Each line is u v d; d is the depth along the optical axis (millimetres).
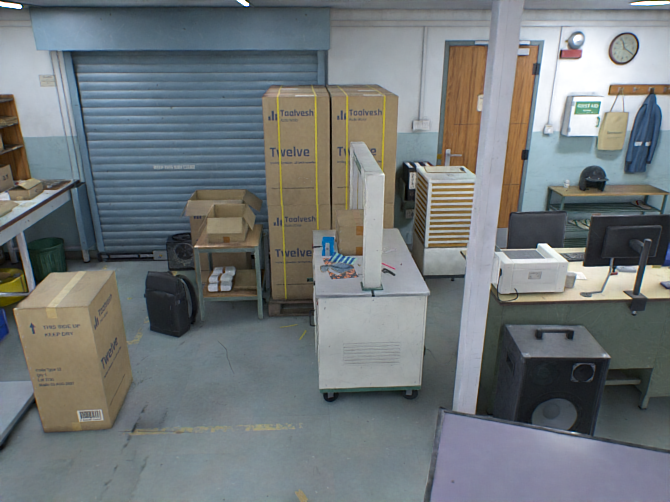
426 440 2880
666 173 5338
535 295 2830
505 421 1440
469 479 1255
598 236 2844
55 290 2863
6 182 4622
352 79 4846
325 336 2948
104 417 2940
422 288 2913
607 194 5045
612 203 5388
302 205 3907
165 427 2981
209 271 4728
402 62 4815
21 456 2773
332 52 4752
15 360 3616
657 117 5027
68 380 2835
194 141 4928
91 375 2837
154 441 2876
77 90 4730
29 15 4515
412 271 3131
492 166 2386
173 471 2674
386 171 3846
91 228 5103
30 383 3178
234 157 5001
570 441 1373
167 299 3785
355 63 4796
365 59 4788
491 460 1312
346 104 3659
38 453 2793
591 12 4744
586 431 2643
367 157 3065
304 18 4363
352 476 2641
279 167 3792
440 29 4729
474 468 1288
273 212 3916
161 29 4336
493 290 2888
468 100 4970
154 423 3012
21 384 3169
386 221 3985
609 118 5029
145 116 4834
